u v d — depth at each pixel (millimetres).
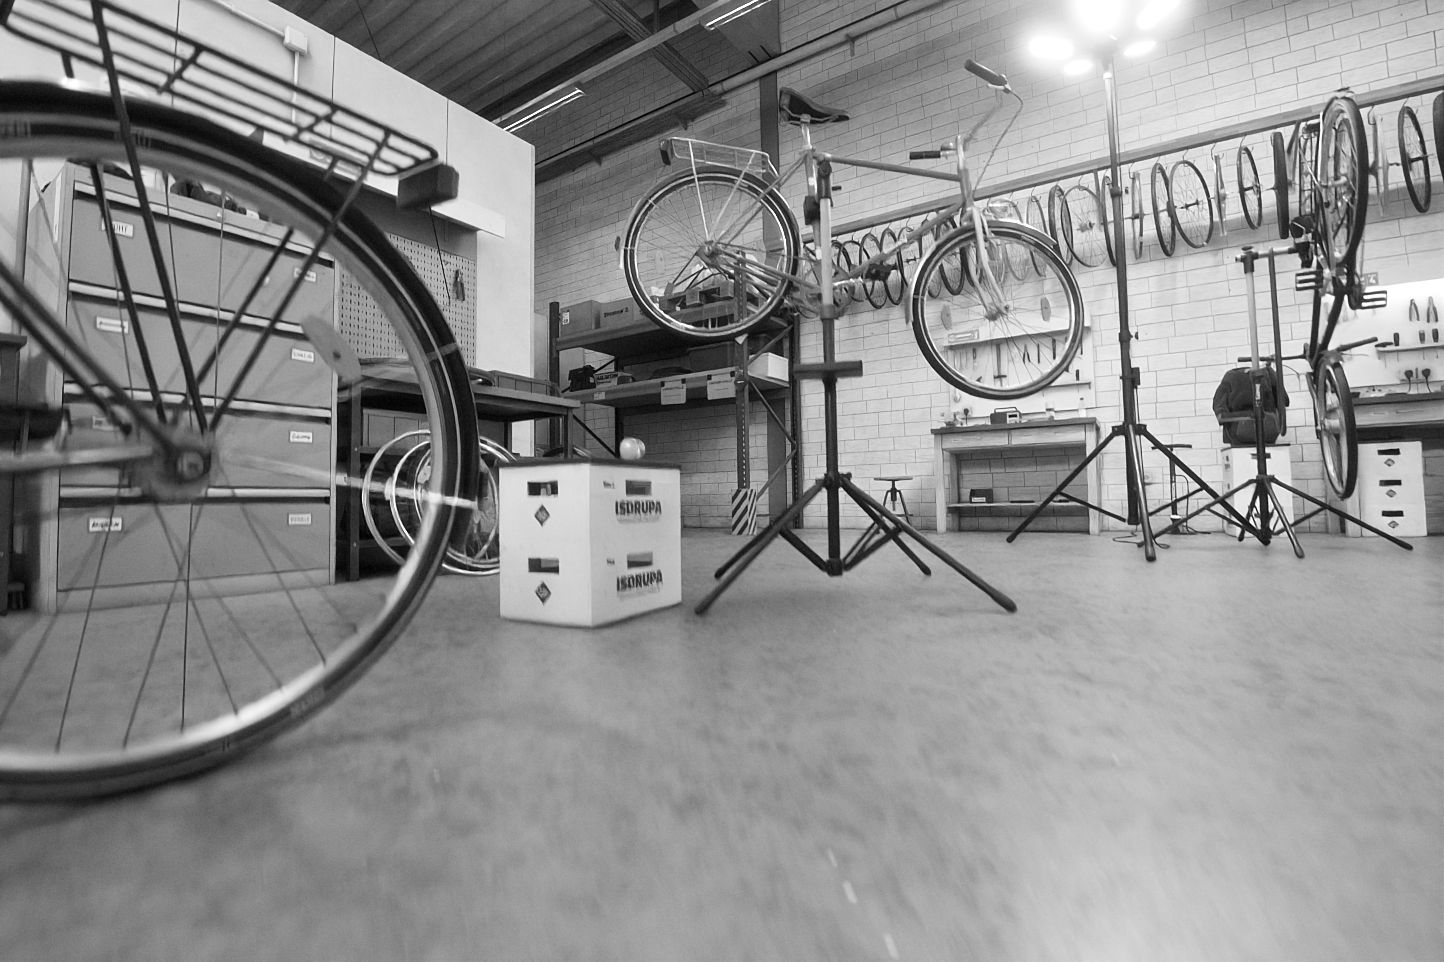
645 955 408
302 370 2338
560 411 3459
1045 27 5432
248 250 2201
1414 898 433
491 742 788
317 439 2373
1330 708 833
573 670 1129
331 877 496
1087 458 3553
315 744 781
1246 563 2579
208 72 641
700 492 7306
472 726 846
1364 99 3957
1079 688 963
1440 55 4049
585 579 1513
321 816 597
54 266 1826
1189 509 4786
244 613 1766
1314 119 4145
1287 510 3942
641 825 579
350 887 483
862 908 453
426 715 891
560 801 628
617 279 8122
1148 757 700
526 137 9210
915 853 523
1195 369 4793
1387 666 1020
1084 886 470
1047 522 5328
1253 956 387
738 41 6636
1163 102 4941
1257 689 927
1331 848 503
